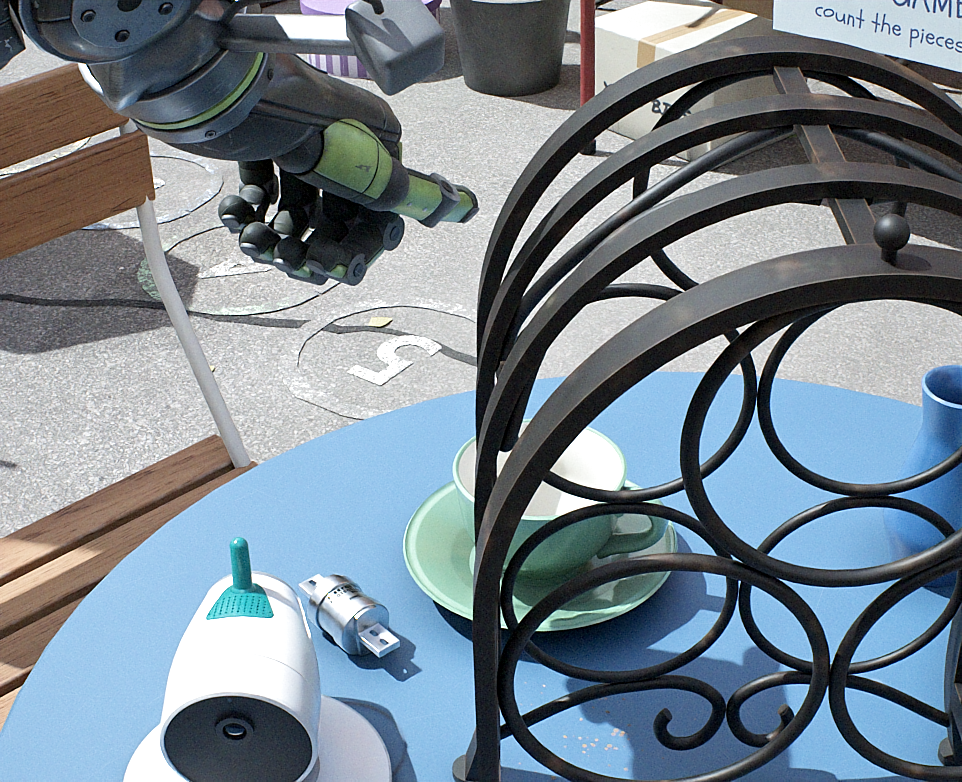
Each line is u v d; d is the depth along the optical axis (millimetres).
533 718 643
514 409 436
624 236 410
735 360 367
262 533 820
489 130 3076
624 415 904
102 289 2566
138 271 2609
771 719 688
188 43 485
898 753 664
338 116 568
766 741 650
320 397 2251
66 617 1157
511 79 3199
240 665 607
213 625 631
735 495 834
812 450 867
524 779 663
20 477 2107
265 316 2465
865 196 392
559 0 3124
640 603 732
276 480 861
